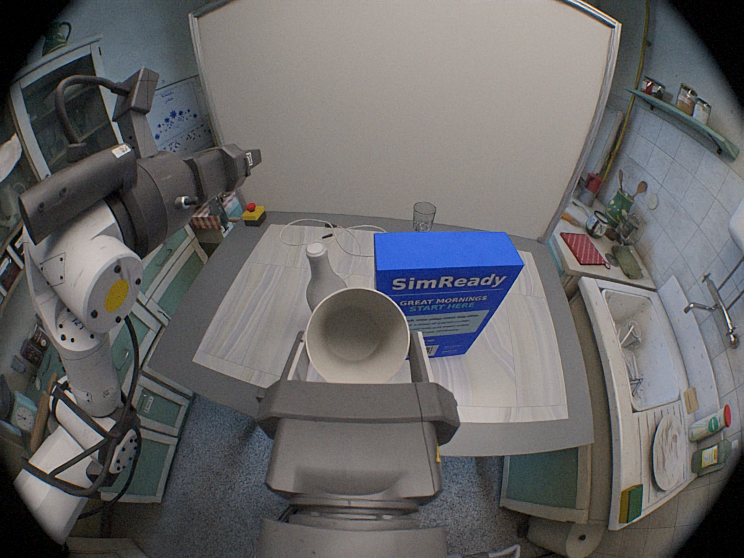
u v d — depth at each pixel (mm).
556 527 485
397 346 210
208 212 1051
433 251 322
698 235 334
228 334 586
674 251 478
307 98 578
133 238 137
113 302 107
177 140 1187
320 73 516
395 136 642
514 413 440
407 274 311
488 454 390
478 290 345
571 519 323
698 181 287
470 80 468
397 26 390
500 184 684
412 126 608
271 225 879
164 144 1088
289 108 606
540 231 774
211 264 760
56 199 55
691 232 372
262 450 1026
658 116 405
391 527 65
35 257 58
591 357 564
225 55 455
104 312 99
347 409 116
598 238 774
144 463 651
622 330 630
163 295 913
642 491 171
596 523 237
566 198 626
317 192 843
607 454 348
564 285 729
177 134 1161
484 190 716
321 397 121
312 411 114
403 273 309
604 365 463
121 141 605
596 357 539
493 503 802
